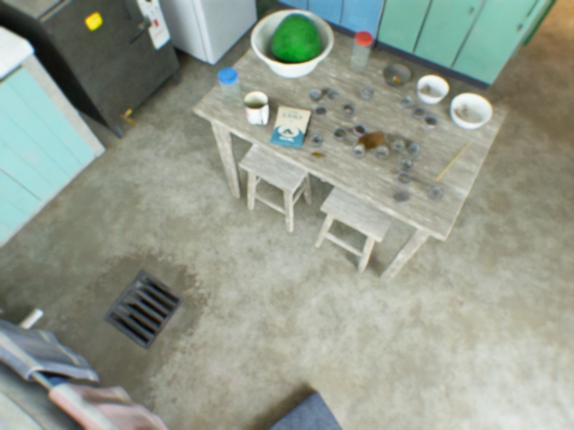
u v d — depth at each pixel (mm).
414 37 2462
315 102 1522
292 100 1528
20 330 1307
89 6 1726
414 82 1566
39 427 962
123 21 1915
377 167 1378
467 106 1482
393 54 2686
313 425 1610
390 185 1343
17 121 1752
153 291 1930
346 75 1588
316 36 1439
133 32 1999
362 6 2491
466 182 1346
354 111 1487
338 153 1408
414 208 1300
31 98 1756
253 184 1896
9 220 1970
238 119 1486
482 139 1430
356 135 1445
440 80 1500
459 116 1477
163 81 2407
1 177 1818
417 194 1325
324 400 1655
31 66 1707
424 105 1509
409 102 1510
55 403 1132
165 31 2221
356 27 2640
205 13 2283
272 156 1756
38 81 1767
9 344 1127
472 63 2384
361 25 2605
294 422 1615
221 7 2384
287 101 1526
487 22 2153
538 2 1950
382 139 1435
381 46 2689
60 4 1639
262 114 1402
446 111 1494
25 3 1622
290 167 1727
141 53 2112
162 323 1857
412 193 1327
